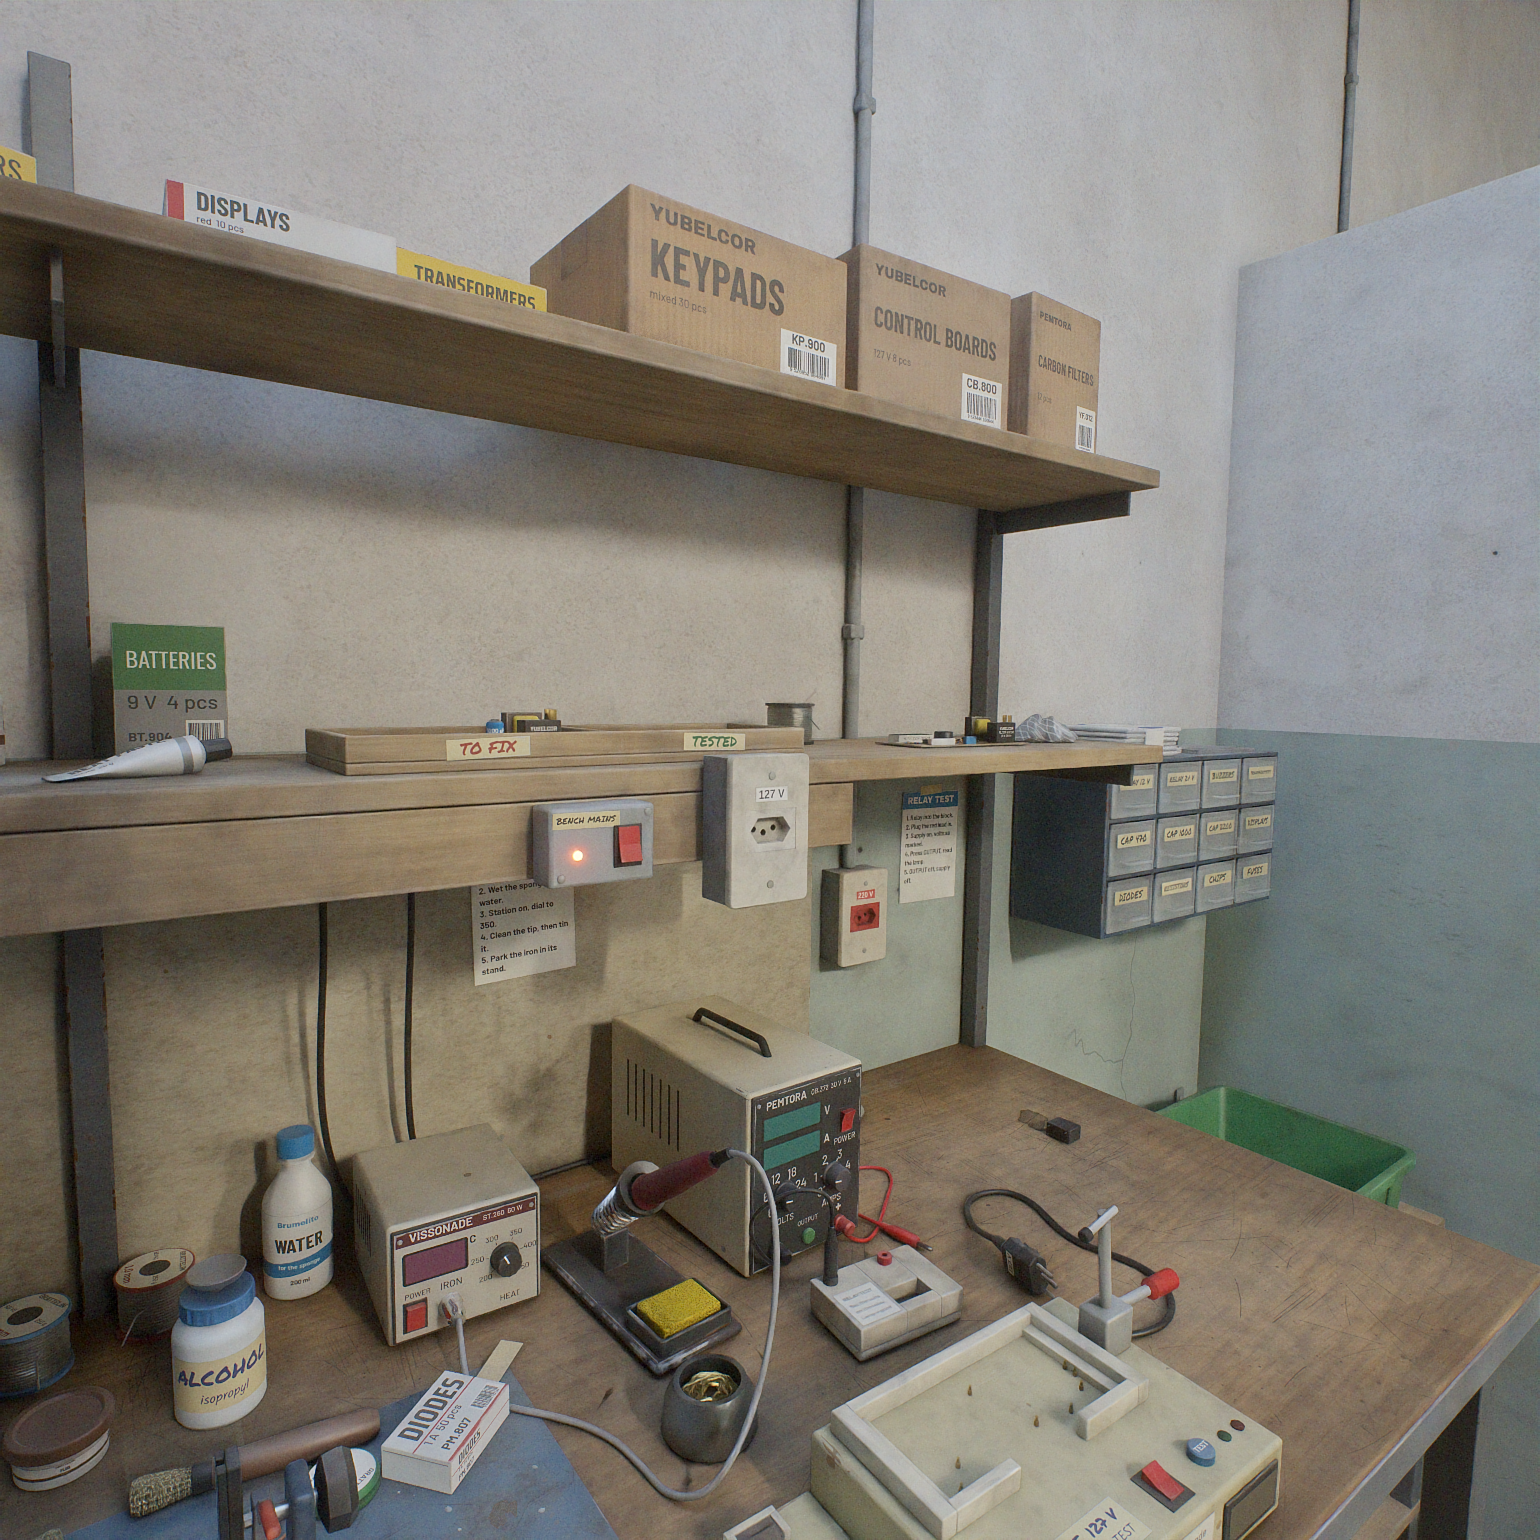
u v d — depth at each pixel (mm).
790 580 1129
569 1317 759
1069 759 1018
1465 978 1417
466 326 642
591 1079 1008
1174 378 1560
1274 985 1647
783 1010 1156
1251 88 1635
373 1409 632
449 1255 729
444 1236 726
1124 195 1449
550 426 891
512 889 939
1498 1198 1392
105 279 571
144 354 705
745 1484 601
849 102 1128
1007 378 993
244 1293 650
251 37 767
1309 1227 902
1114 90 1417
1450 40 2093
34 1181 729
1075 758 1025
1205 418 1623
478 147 880
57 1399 623
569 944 980
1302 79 1732
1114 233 1441
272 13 775
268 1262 770
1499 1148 1389
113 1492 585
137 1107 766
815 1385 689
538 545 943
